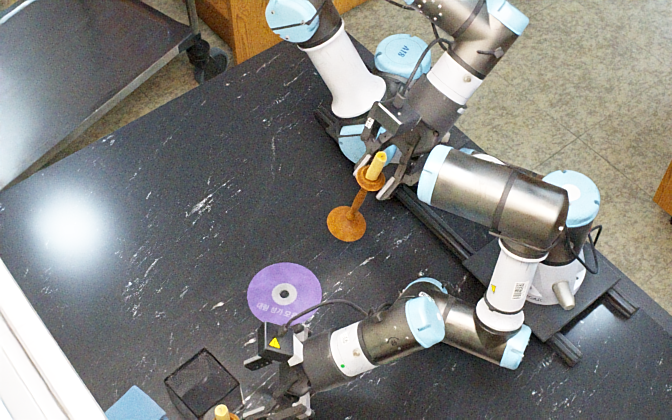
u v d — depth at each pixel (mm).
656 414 1296
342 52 1267
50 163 2510
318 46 1245
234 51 2675
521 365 1342
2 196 1519
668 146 2572
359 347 1125
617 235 2384
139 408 1277
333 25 1238
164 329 1371
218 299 1404
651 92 2699
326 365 1140
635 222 2410
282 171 1557
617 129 2608
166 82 2701
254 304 1398
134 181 1541
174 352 1348
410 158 1182
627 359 1349
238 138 1601
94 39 2477
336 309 1396
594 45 2817
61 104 2331
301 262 1447
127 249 1458
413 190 1536
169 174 1551
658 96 2689
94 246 1461
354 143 1352
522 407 1301
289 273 1432
